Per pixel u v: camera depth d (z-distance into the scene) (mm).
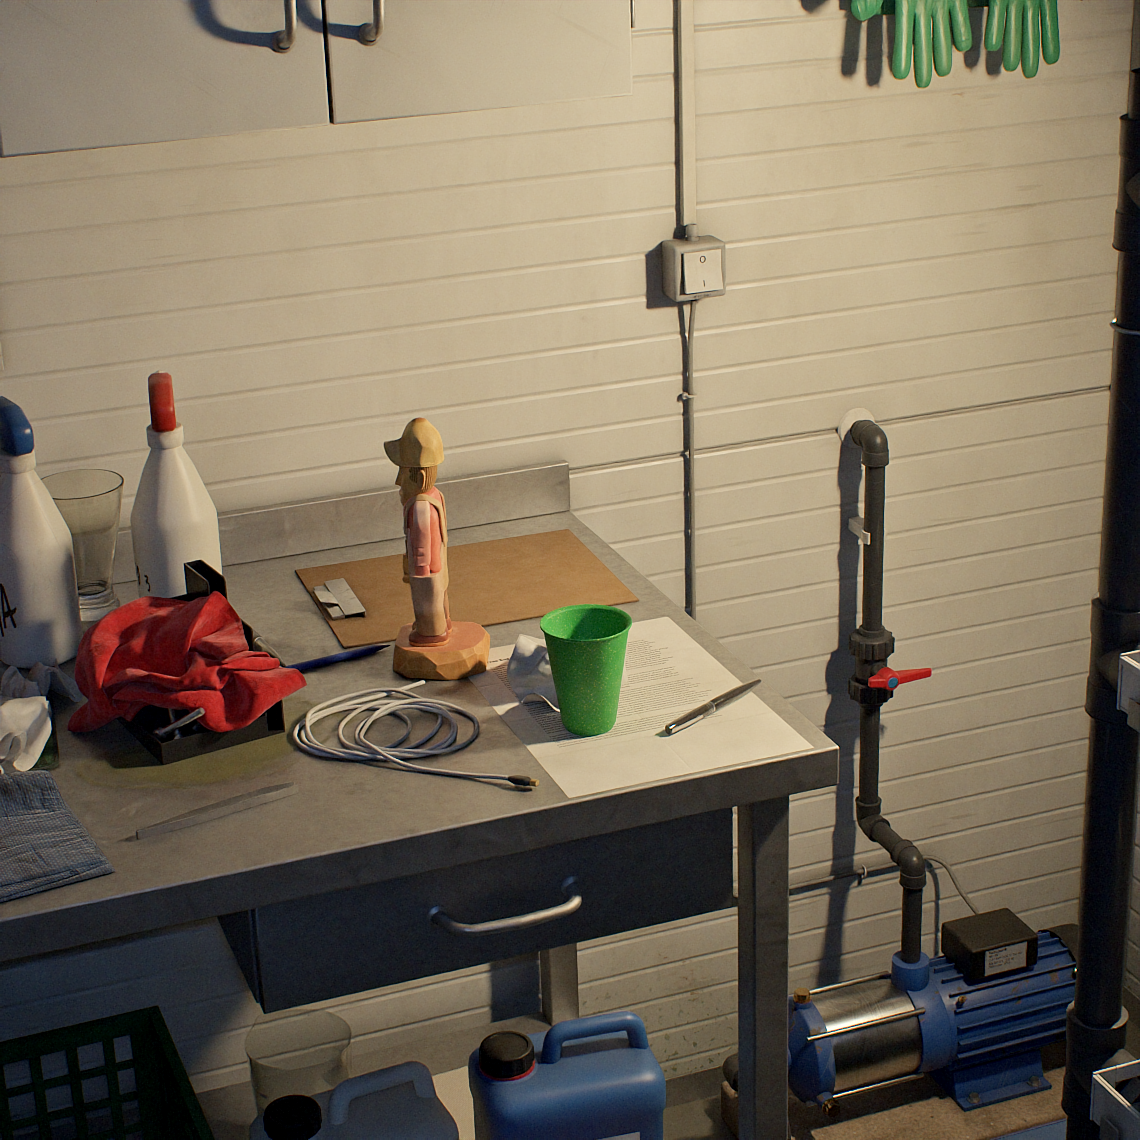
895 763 2940
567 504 2614
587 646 2005
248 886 1853
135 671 2056
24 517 2188
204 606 2088
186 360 2412
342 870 1880
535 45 2148
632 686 2155
